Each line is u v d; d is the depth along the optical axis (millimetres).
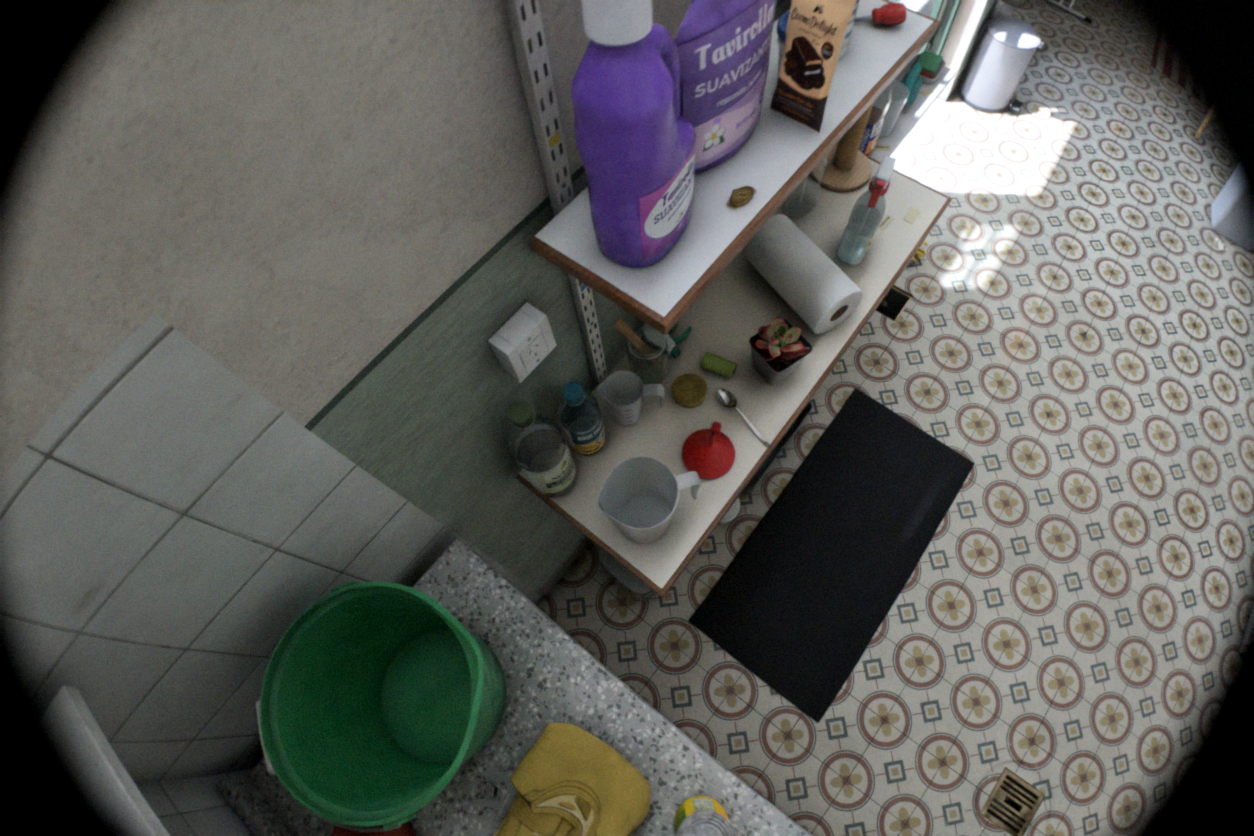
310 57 369
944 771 1484
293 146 399
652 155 498
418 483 810
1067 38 2794
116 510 435
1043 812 1408
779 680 1617
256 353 475
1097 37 2808
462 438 837
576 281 811
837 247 1192
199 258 388
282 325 482
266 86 357
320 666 718
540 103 577
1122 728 1472
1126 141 2438
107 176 306
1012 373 1971
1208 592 1600
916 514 1788
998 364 1989
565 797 743
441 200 549
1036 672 1568
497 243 653
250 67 341
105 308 349
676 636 1690
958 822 1425
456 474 884
